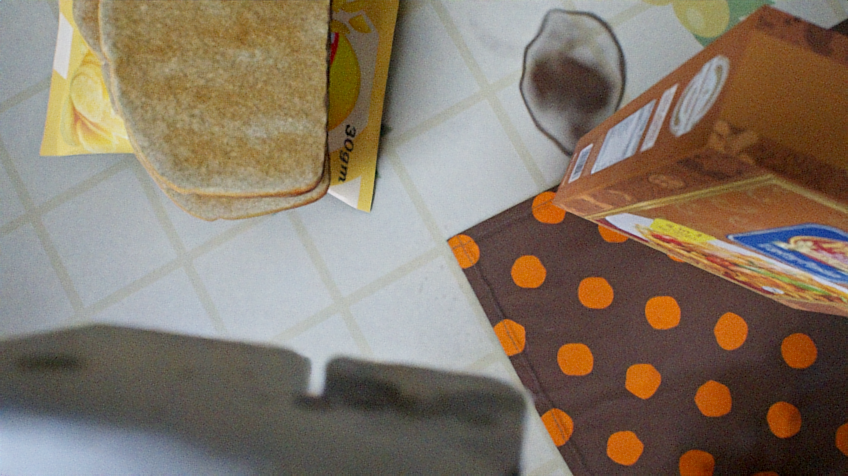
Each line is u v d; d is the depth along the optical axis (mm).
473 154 236
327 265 234
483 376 51
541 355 228
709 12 238
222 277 235
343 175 228
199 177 169
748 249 166
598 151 189
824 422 223
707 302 228
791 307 227
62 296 236
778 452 223
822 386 224
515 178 235
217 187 172
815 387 224
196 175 169
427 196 235
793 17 106
